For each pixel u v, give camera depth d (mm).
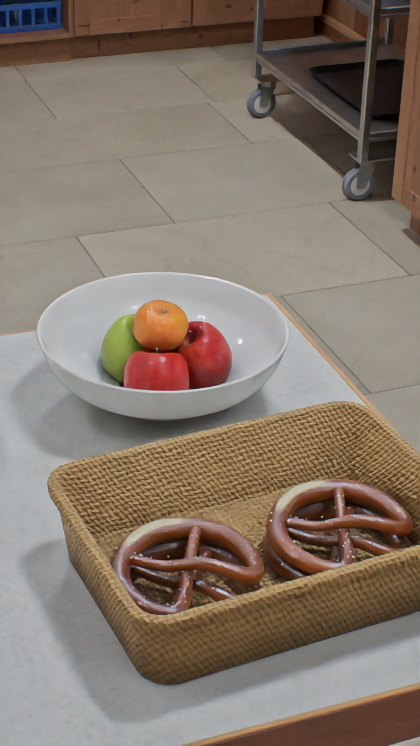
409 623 1312
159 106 4699
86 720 1193
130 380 1564
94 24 5011
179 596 1273
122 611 1193
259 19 4475
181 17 5118
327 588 1241
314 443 1480
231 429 1429
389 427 1439
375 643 1286
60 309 1657
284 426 1455
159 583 1324
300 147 4404
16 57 5017
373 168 4000
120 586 1207
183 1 5091
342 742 1242
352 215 3957
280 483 1480
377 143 4450
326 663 1262
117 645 1276
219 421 1610
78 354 1652
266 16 5239
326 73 4401
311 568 1319
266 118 4624
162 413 1505
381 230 3873
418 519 1393
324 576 1226
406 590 1295
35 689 1224
